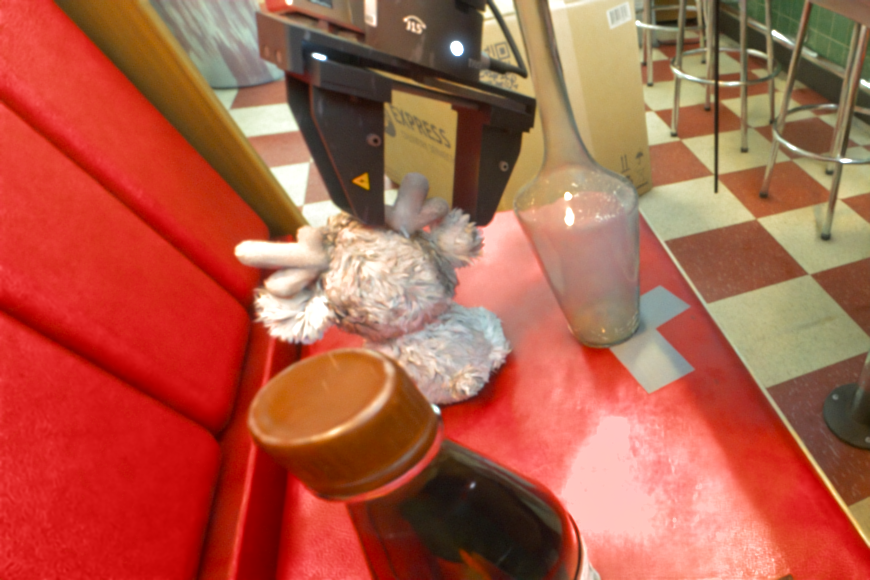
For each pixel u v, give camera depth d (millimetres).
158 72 411
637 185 1491
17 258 253
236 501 327
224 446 354
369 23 261
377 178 283
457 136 335
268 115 1852
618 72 1244
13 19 309
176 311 338
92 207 308
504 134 339
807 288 1251
